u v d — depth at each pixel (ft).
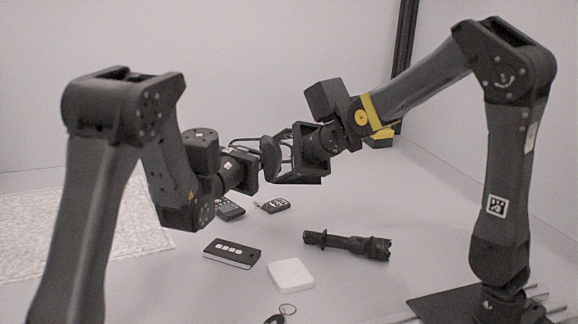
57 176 4.077
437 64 2.248
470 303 2.600
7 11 3.692
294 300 2.787
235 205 3.634
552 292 2.964
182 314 2.644
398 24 4.958
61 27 3.863
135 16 4.032
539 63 1.983
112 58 4.086
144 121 1.717
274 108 4.810
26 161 4.135
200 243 3.269
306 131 3.167
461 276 3.066
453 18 4.412
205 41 4.319
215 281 2.911
